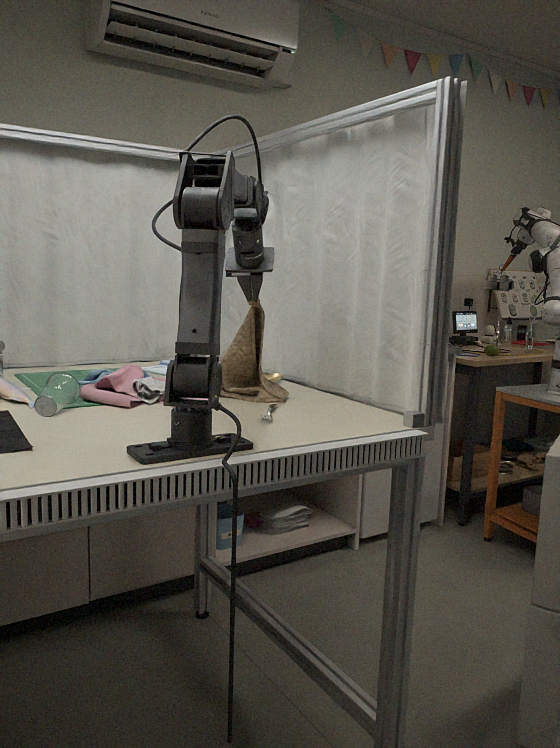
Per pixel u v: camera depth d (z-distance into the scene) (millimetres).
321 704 1687
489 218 3618
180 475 883
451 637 2021
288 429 1128
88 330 1802
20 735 1541
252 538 2494
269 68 2537
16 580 1862
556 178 3897
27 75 2199
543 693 1513
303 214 1561
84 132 2332
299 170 1556
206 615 2086
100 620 2054
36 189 1673
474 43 3327
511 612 2185
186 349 945
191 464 916
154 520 2082
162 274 1895
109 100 2363
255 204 1182
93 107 2336
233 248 1342
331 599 2234
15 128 1575
